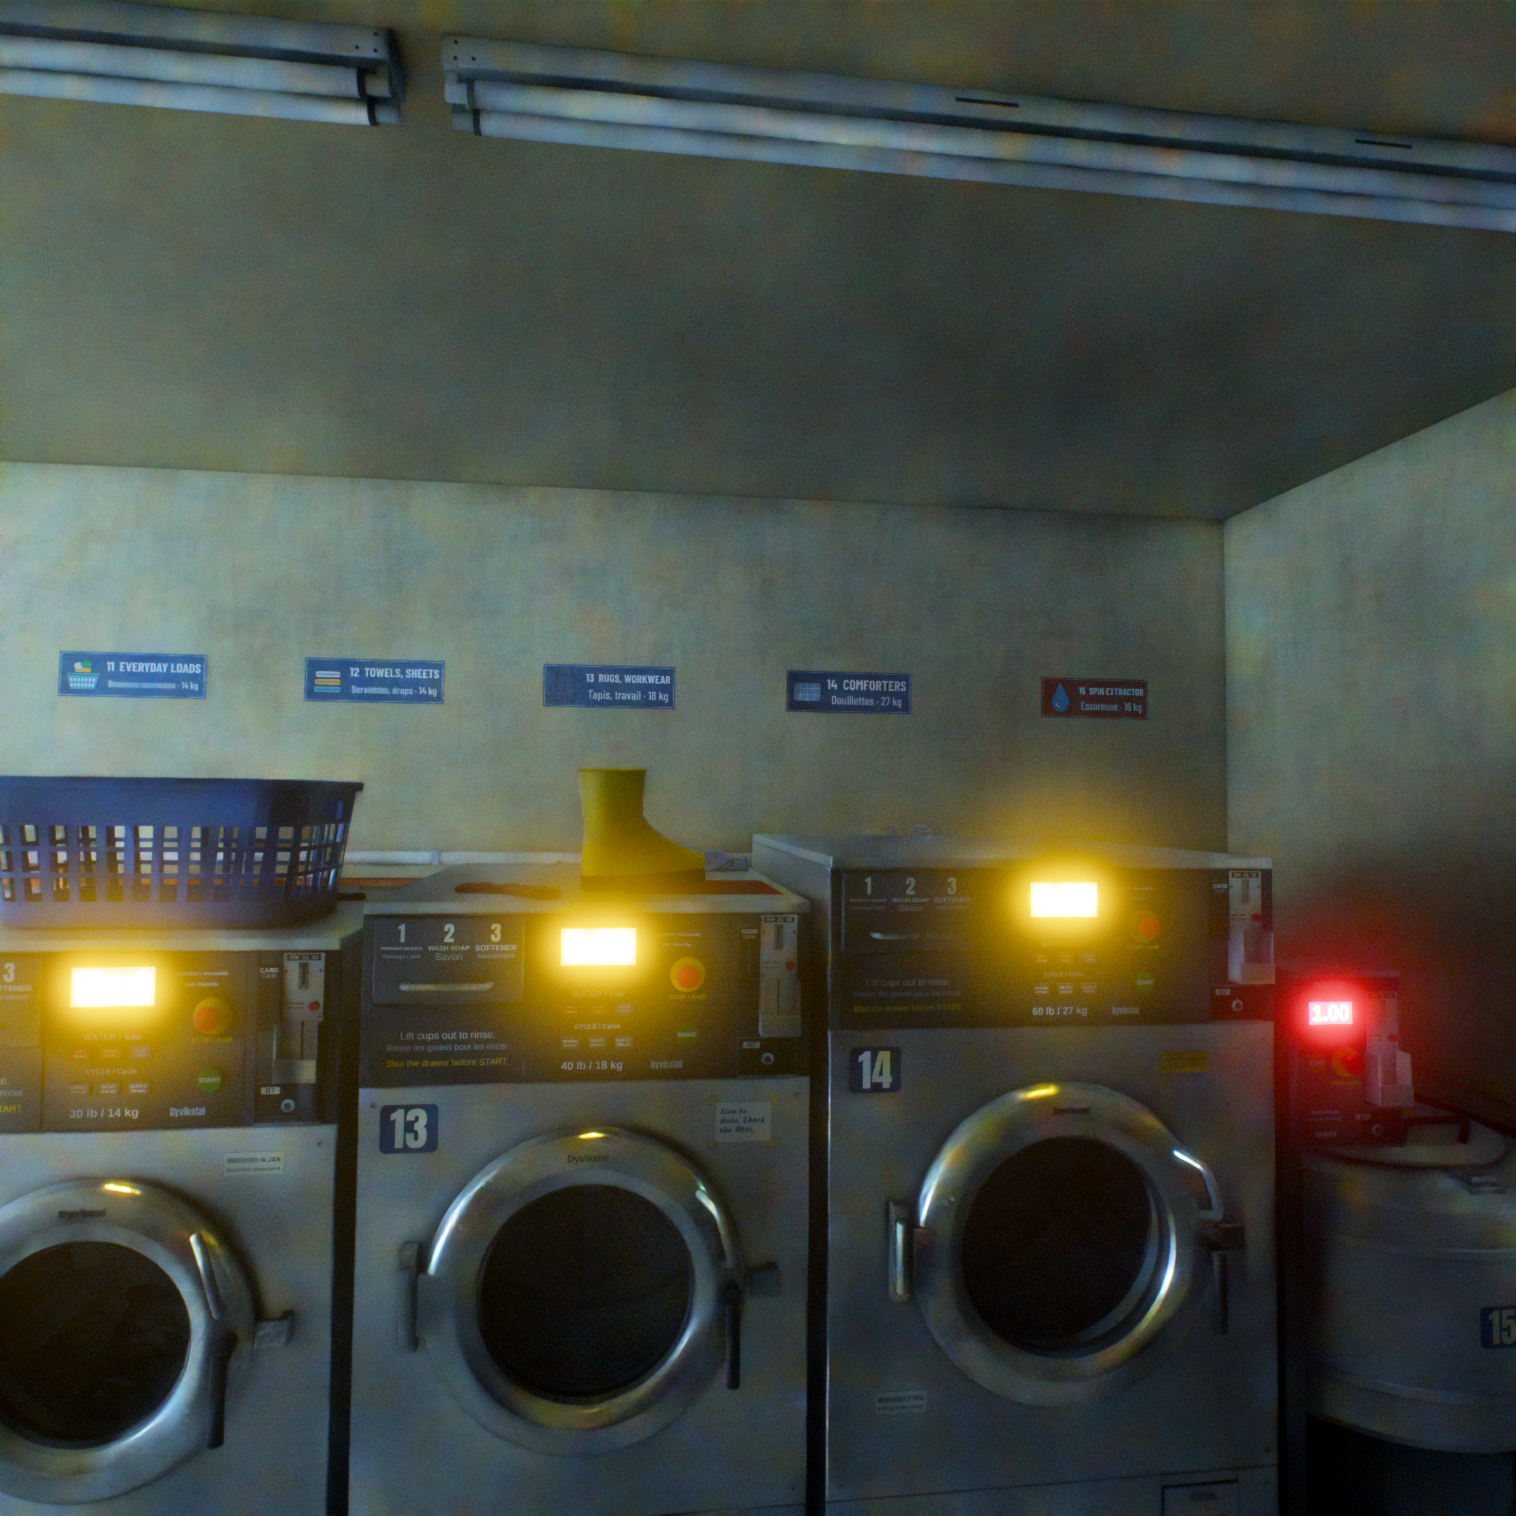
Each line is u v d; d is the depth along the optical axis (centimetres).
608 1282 229.7
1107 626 373.4
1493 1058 259.8
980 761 364.7
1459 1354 195.9
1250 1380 186.1
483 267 203.9
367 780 337.1
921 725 362.5
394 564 341.4
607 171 172.1
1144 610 375.6
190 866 328.7
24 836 185.9
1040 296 213.3
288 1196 166.2
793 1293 176.0
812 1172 192.1
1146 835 371.6
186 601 332.3
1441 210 167.5
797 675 357.3
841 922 179.7
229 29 137.2
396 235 192.5
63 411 283.5
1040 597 370.5
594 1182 168.2
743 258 199.5
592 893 188.9
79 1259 207.6
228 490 335.6
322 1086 167.7
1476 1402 194.8
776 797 354.5
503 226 189.1
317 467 330.4
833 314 222.3
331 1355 166.9
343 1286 173.8
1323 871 324.1
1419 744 285.8
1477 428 267.9
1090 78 148.6
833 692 358.6
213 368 253.8
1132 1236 216.7
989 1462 179.1
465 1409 164.0
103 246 197.2
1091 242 192.4
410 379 259.5
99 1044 163.5
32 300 219.2
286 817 177.4
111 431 298.9
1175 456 311.2
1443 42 140.6
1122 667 373.4
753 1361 174.6
